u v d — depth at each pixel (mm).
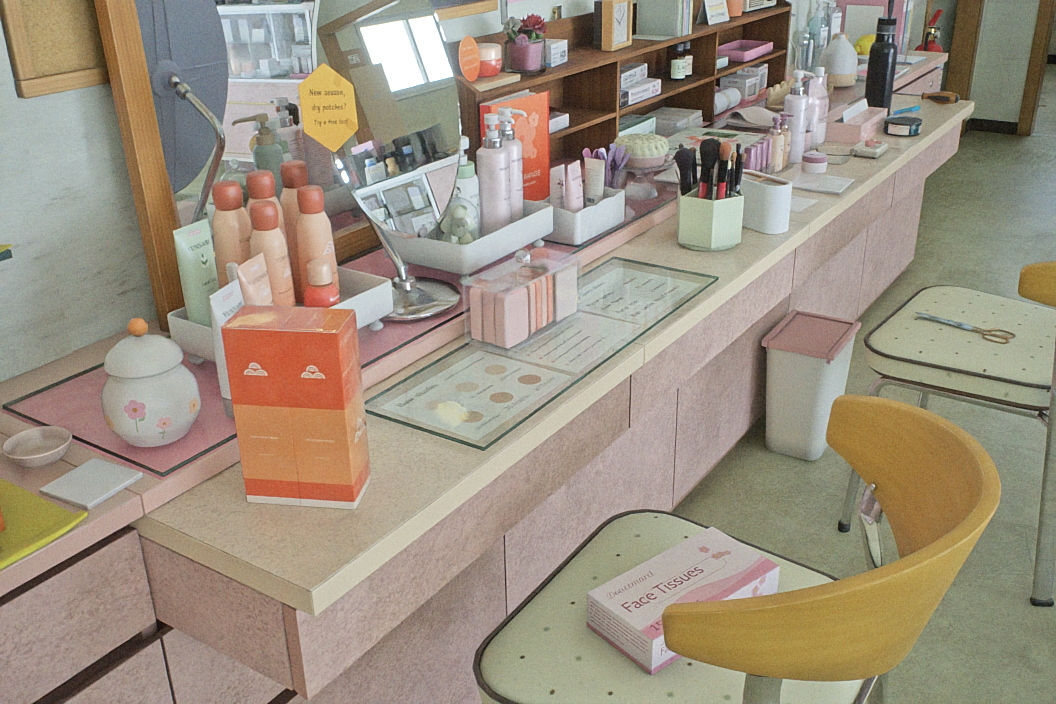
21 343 1288
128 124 1289
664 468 2200
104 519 1007
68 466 1091
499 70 1824
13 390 1257
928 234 4097
